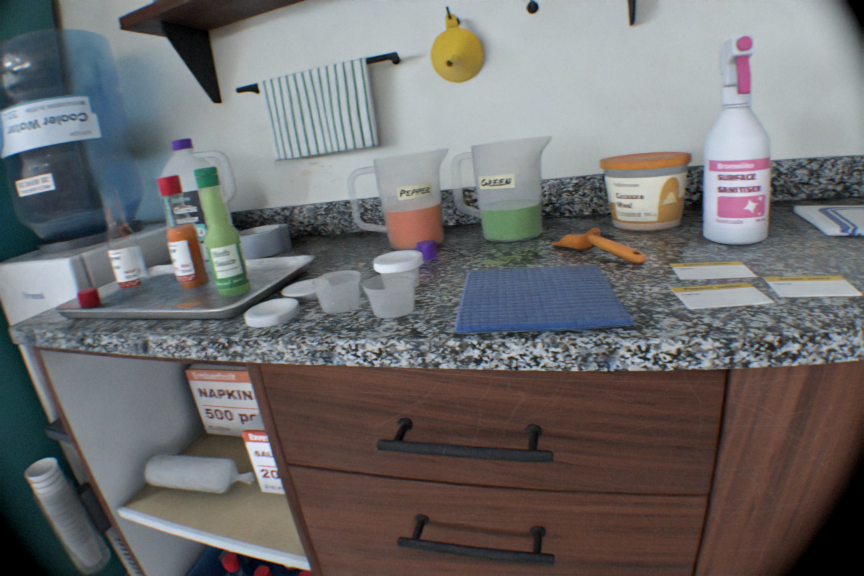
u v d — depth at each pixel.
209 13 0.794
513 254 0.595
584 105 0.744
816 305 0.324
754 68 0.649
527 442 0.404
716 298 0.369
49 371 0.623
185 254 0.612
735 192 0.481
